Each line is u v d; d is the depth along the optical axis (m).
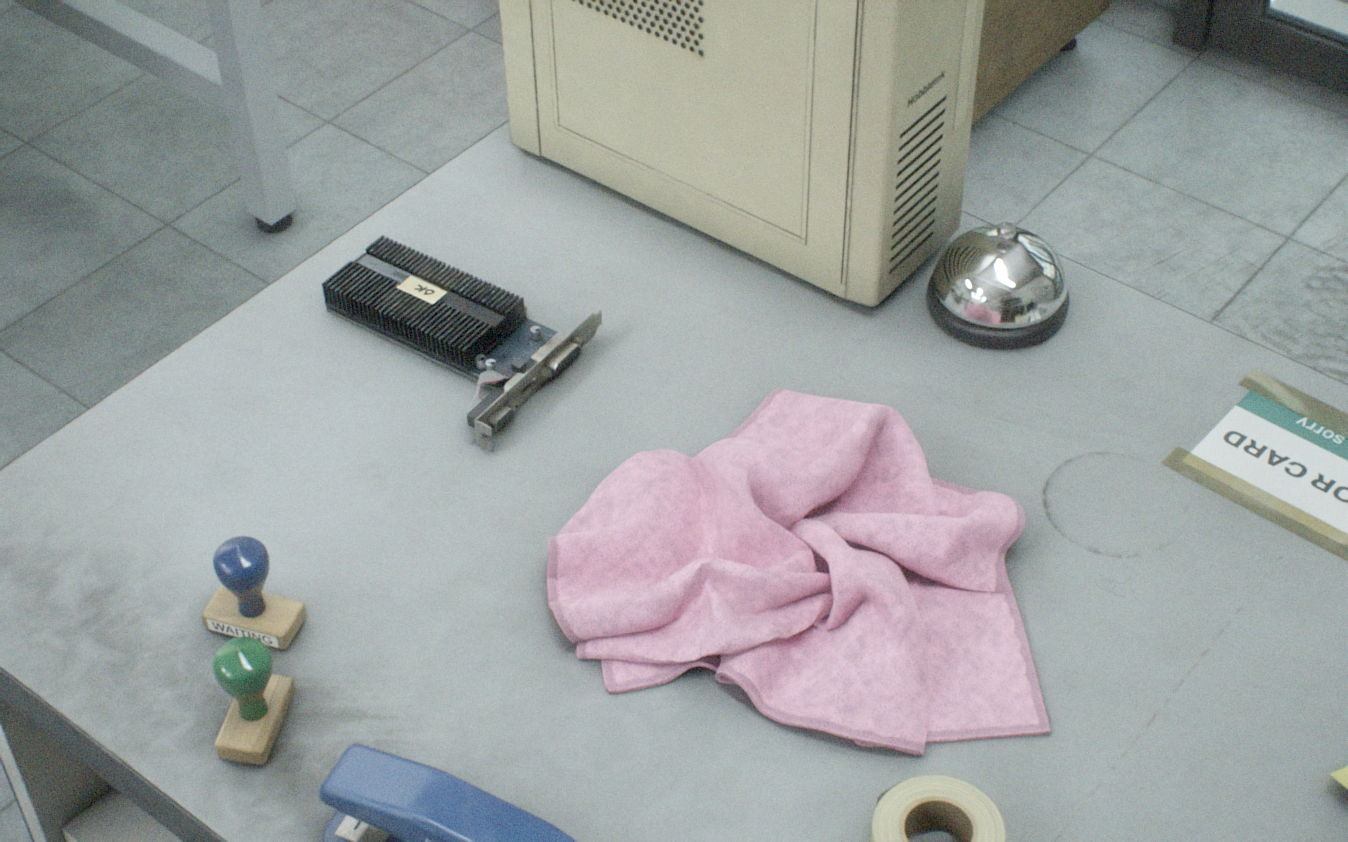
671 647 1.033
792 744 1.004
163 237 2.740
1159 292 2.630
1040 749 1.000
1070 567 1.086
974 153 2.851
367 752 0.942
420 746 1.007
